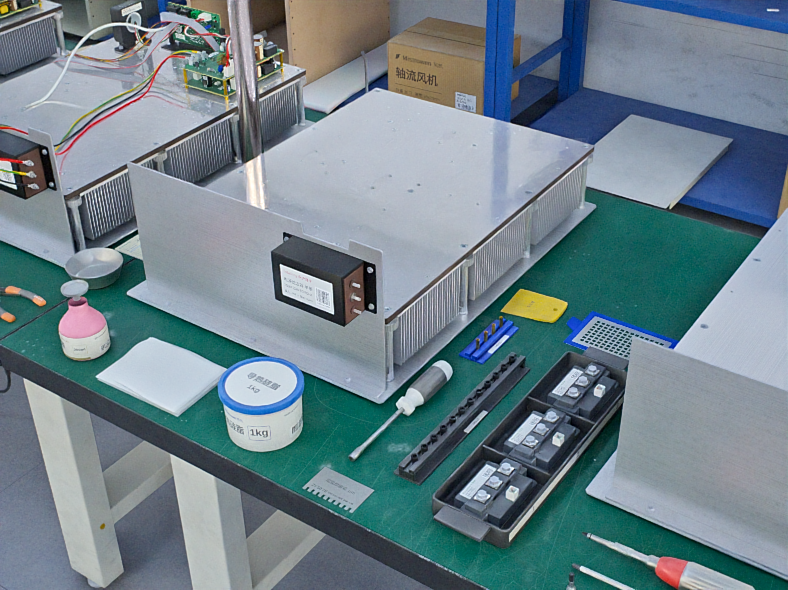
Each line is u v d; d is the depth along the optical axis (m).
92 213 1.808
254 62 1.866
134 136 1.915
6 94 2.076
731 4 3.074
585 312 1.669
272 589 2.266
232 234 1.536
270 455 1.415
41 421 2.052
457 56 3.730
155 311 1.691
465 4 4.254
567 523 1.307
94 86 2.101
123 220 1.878
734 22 3.030
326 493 1.355
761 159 3.558
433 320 1.575
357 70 4.174
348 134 1.907
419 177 1.771
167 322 1.666
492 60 3.541
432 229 1.634
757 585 1.224
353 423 1.464
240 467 1.401
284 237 1.472
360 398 1.508
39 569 2.322
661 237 1.846
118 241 1.866
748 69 3.727
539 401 1.455
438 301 1.570
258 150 1.948
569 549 1.273
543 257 1.801
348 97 4.013
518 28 4.168
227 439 1.442
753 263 1.541
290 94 2.143
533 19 4.113
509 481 1.328
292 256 1.417
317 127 1.932
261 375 1.433
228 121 2.053
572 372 1.506
